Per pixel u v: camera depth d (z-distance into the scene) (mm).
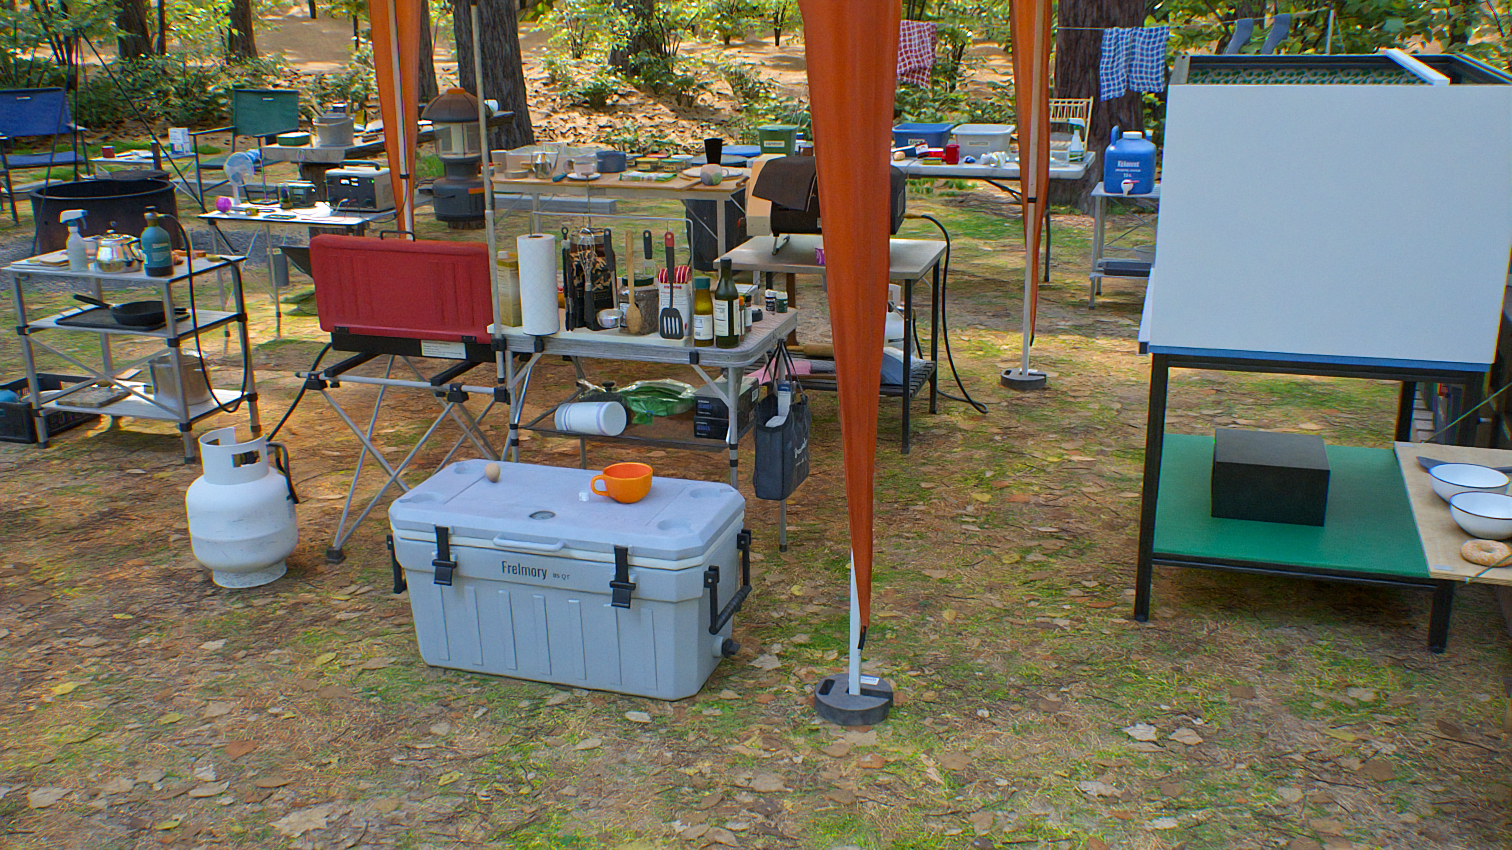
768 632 4174
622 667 3802
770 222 5578
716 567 3710
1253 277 3832
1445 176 3636
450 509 3832
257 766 3528
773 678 3910
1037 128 6138
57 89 11282
